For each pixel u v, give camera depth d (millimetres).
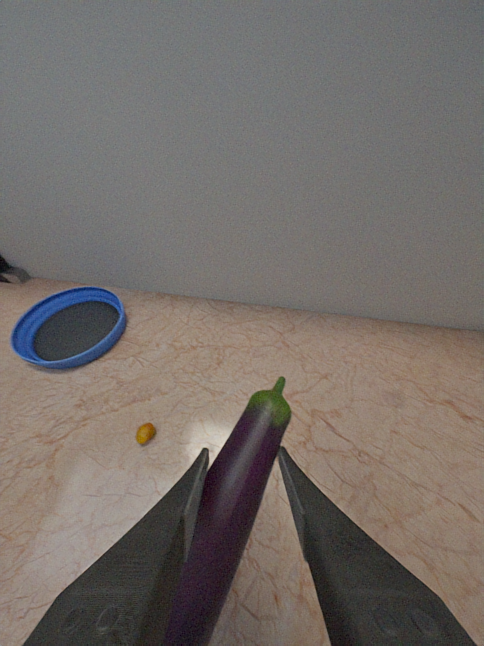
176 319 438
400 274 369
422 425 327
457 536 251
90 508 254
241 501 118
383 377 375
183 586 103
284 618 210
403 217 299
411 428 324
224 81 222
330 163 263
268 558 234
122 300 466
